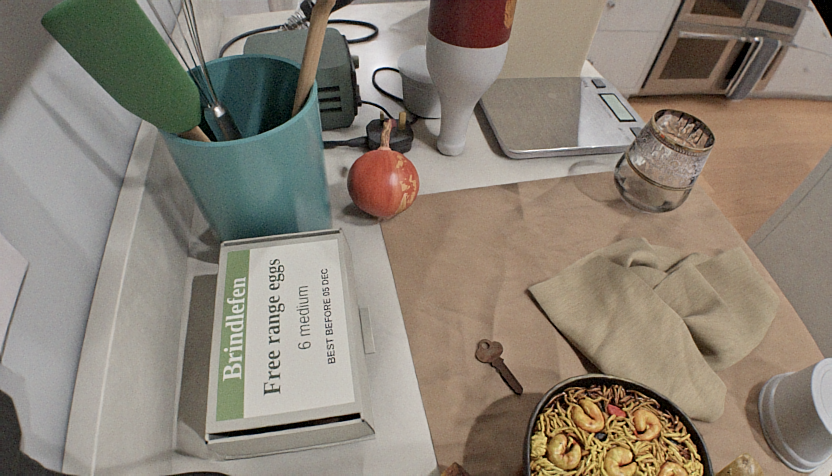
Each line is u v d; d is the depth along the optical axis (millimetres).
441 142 490
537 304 380
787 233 1370
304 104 316
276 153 287
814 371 282
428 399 325
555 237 429
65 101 251
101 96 301
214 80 339
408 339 355
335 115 501
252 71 346
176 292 357
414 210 445
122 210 303
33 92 216
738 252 403
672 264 411
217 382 256
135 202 308
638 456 248
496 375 338
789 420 287
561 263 409
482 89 411
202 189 304
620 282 364
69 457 197
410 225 432
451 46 370
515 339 358
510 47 551
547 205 456
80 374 225
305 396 253
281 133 279
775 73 2200
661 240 432
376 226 431
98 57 198
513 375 336
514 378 334
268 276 304
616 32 1830
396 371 338
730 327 337
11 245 179
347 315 287
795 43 2021
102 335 241
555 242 425
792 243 1354
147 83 220
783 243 1392
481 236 426
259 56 336
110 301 256
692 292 373
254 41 494
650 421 262
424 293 383
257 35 503
